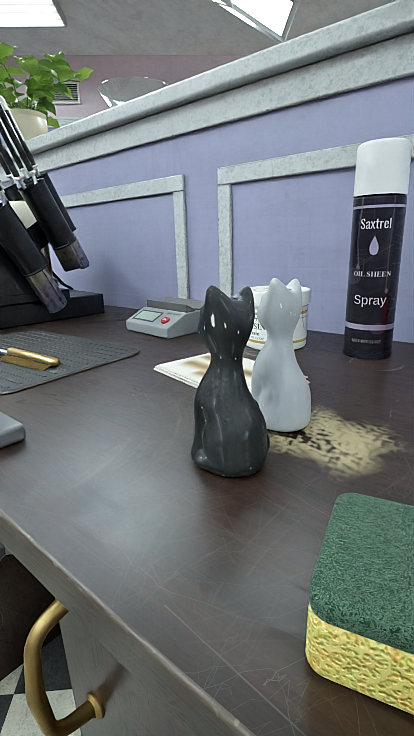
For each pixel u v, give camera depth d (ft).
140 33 15.443
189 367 1.463
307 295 1.695
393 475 0.800
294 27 15.329
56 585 0.619
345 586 0.421
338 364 1.517
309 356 1.632
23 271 2.247
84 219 3.147
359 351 1.569
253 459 0.784
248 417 0.778
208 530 0.663
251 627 0.493
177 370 1.433
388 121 1.653
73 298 2.646
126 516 0.704
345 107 1.746
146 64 17.330
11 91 3.442
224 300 0.721
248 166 2.096
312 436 0.970
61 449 0.943
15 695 2.704
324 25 15.230
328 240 1.939
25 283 2.397
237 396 0.776
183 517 0.697
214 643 0.474
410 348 1.704
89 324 2.436
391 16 1.490
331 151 1.810
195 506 0.725
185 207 2.462
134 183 2.669
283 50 1.777
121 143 2.652
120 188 2.767
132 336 2.082
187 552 0.617
